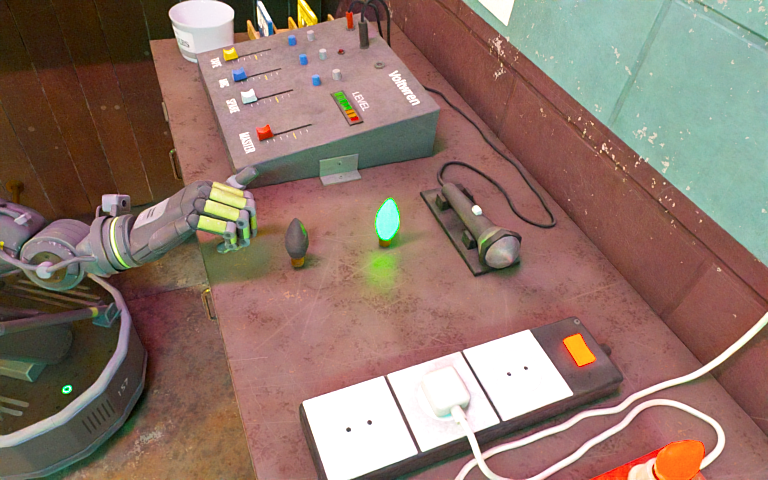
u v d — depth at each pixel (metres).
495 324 0.639
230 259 0.670
